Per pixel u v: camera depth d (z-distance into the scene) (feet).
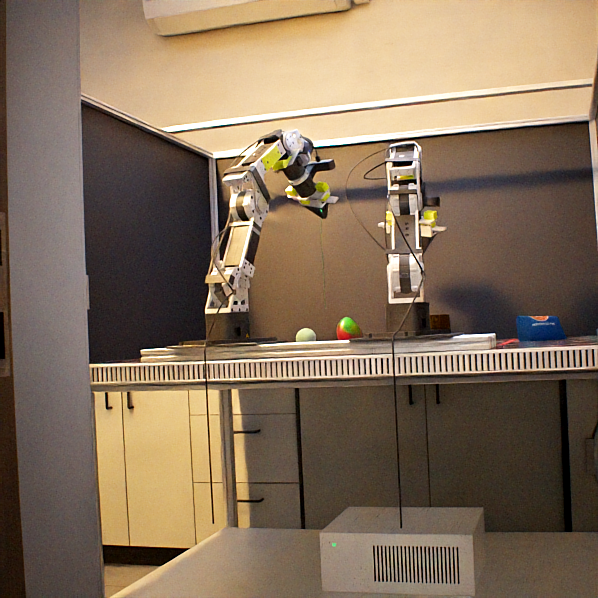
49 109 4.533
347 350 6.219
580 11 11.226
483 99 11.552
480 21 11.585
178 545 10.556
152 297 8.373
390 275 6.401
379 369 6.008
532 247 8.916
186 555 8.469
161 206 8.678
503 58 11.491
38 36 4.451
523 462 9.474
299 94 12.254
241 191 7.154
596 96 7.786
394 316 6.322
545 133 8.901
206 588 7.321
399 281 6.360
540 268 8.888
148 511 10.675
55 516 4.362
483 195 9.077
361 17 12.037
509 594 6.723
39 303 4.352
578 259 8.777
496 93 7.819
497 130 9.048
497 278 9.015
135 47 12.978
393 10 11.916
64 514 4.447
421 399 9.800
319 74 12.182
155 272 8.467
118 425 10.813
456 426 9.685
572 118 8.774
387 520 7.445
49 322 4.434
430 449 9.757
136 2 12.998
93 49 13.175
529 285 8.917
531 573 7.251
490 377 5.913
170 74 12.806
